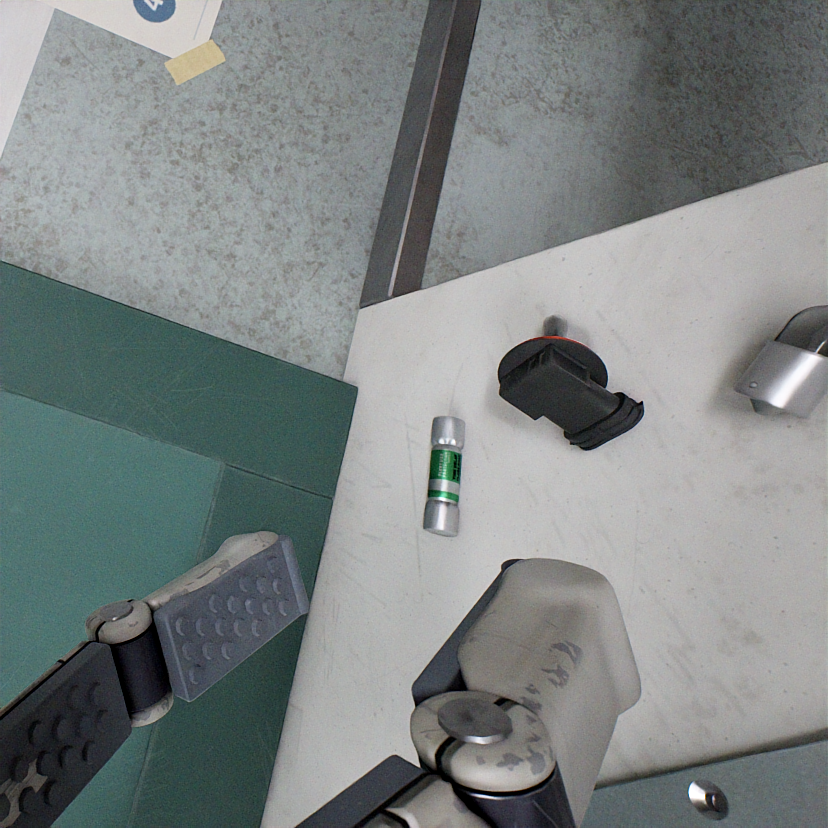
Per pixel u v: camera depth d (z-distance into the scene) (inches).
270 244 15.97
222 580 4.29
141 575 13.26
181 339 13.99
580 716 2.53
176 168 15.84
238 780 12.84
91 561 13.14
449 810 2.10
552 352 8.40
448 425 10.95
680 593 7.16
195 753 12.77
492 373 10.94
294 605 4.64
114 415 13.50
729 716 6.40
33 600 12.84
